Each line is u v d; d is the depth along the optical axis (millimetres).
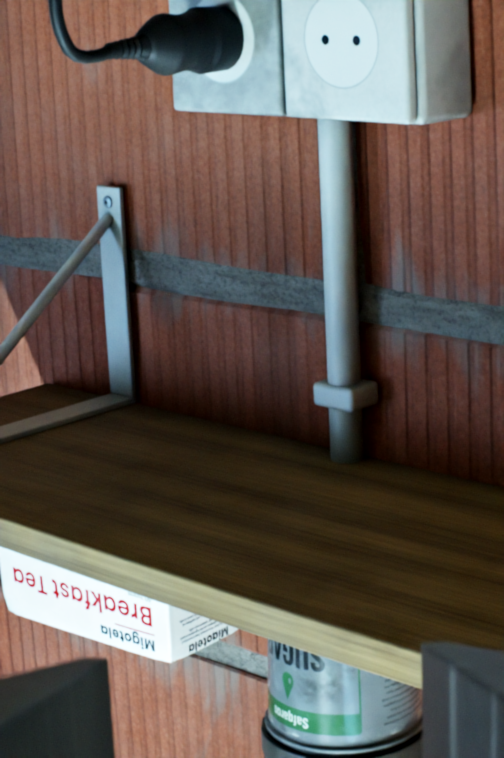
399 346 969
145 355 1121
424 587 800
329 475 968
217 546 866
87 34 1094
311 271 1005
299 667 868
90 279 1141
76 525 905
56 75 1124
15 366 1220
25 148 1163
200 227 1061
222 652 1137
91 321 1150
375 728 870
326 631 767
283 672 877
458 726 93
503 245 906
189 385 1098
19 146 1167
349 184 949
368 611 776
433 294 947
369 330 982
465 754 91
